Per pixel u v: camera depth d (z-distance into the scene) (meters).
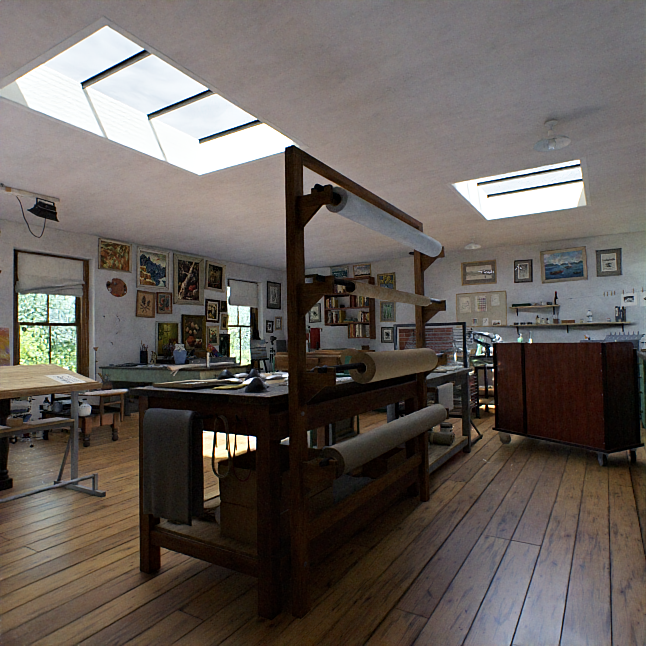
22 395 2.873
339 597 1.979
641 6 2.335
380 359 2.143
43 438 5.371
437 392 3.550
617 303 7.553
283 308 11.039
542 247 8.146
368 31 2.486
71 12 2.305
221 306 9.205
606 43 2.626
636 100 3.273
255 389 1.956
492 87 3.067
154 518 2.239
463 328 4.586
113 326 7.205
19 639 1.735
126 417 6.899
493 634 1.715
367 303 9.628
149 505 2.082
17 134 3.623
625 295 6.913
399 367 2.313
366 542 2.510
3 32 2.442
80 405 5.000
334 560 2.311
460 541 2.502
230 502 2.077
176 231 6.892
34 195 5.008
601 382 3.854
